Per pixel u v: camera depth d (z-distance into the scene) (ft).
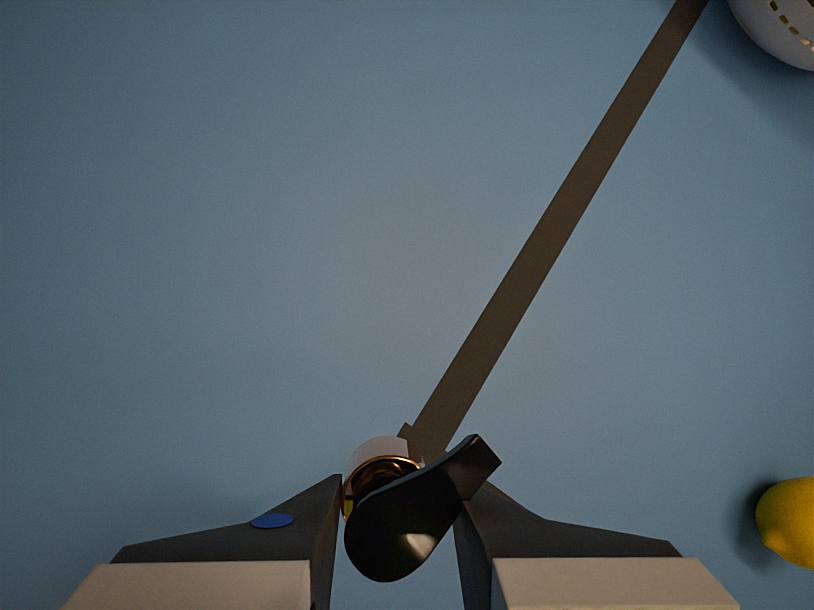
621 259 1.122
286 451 0.825
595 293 1.084
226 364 0.815
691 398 1.126
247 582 0.269
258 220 0.868
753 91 1.361
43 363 0.734
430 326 0.944
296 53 0.940
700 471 1.103
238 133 0.880
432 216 0.982
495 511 0.376
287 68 0.929
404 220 0.961
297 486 0.822
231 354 0.820
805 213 1.354
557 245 1.069
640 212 1.162
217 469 0.787
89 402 0.745
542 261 1.050
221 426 0.799
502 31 1.110
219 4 0.905
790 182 1.354
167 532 0.752
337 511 0.446
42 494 0.710
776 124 1.372
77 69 0.810
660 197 1.190
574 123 1.138
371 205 0.943
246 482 0.798
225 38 0.899
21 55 0.787
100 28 0.832
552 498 0.973
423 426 0.908
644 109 1.216
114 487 0.739
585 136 1.143
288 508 0.382
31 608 0.687
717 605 0.257
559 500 0.977
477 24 1.090
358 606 0.825
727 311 1.205
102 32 0.832
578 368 1.040
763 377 1.209
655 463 1.066
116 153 0.810
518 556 0.303
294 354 0.853
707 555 1.073
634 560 0.289
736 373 1.183
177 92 0.857
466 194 1.015
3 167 0.756
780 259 1.294
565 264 1.070
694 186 1.233
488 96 1.071
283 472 0.819
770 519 1.050
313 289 0.881
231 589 0.264
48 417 0.726
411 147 0.990
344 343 0.885
